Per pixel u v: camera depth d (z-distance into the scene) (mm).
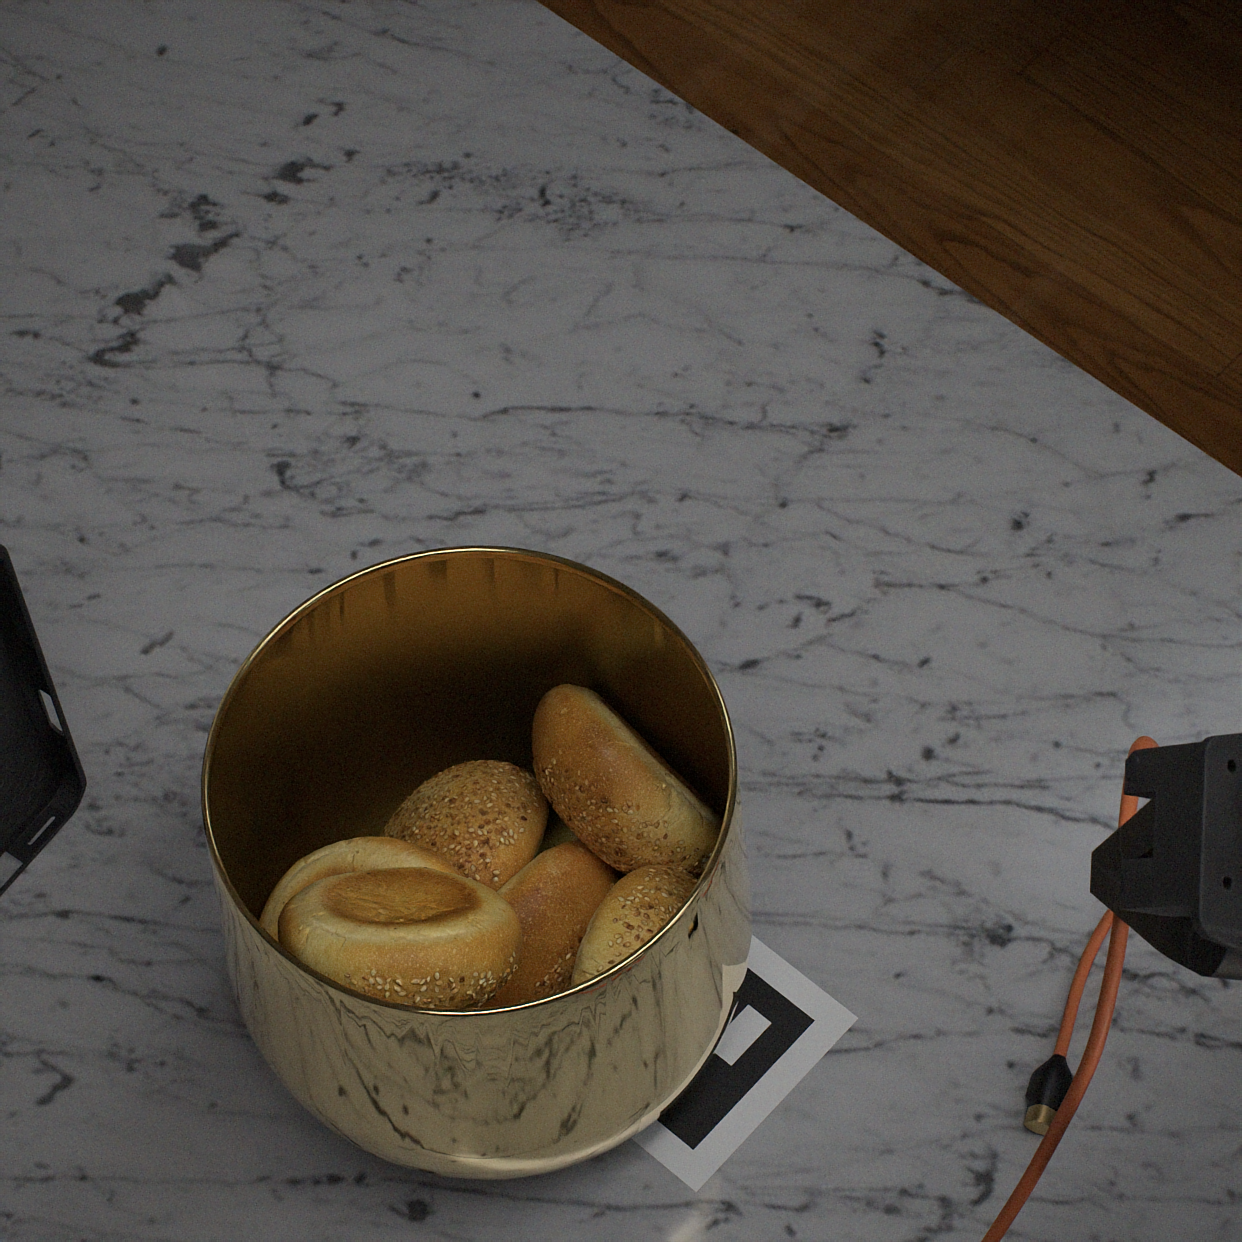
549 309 1251
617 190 1280
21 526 1208
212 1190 1070
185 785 1149
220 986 1108
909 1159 1067
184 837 1138
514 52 1319
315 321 1252
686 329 1244
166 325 1254
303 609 1003
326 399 1233
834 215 1270
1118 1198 1058
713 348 1239
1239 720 1148
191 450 1223
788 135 2303
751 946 1109
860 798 1137
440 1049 948
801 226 1268
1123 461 1206
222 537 1202
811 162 2289
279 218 1279
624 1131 1020
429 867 1025
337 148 1296
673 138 1293
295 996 958
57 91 1316
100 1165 1076
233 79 1317
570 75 1312
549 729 1041
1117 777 1138
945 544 1190
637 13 2366
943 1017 1093
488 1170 1016
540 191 1281
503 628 1059
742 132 2306
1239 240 2241
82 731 1162
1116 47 2334
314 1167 1073
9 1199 1071
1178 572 1181
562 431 1222
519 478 1211
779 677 1163
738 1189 1064
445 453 1218
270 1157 1075
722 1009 1020
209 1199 1068
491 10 1331
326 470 1216
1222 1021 1089
